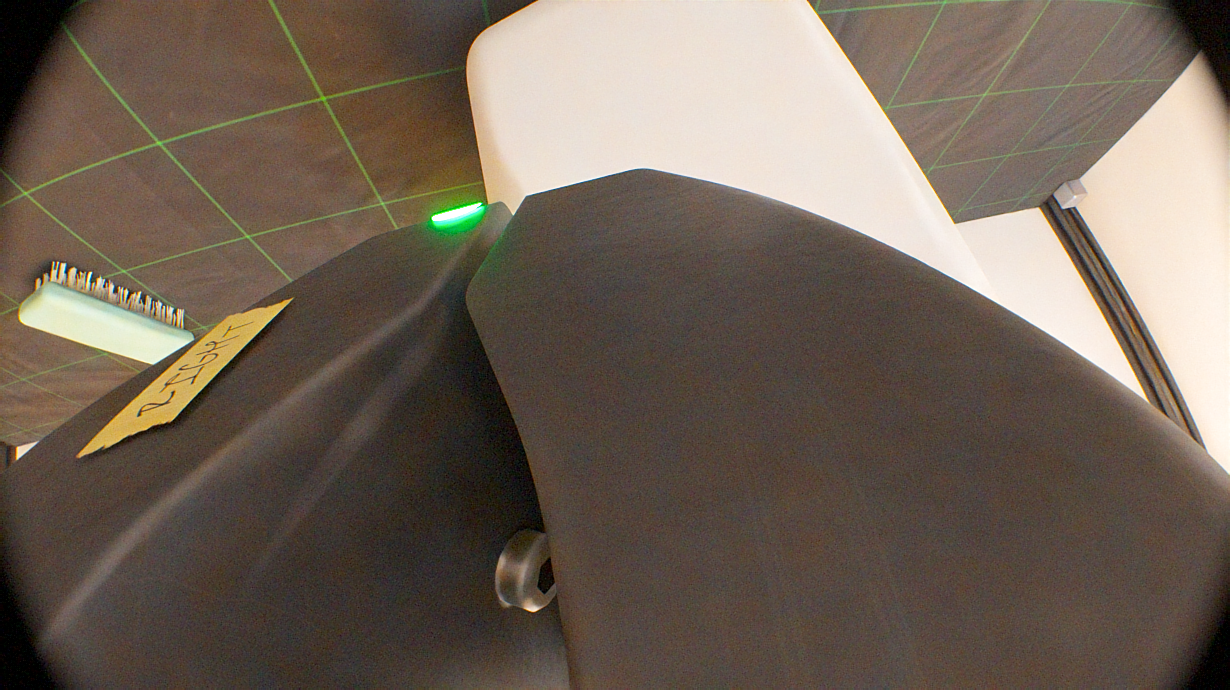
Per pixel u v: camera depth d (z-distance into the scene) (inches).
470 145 10.43
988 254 18.81
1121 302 17.37
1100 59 12.32
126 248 10.02
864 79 11.43
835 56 5.38
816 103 5.18
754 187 5.16
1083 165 17.48
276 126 8.76
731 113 5.47
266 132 8.80
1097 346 17.60
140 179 8.74
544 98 6.38
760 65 5.51
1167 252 15.74
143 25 6.48
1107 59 12.36
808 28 5.48
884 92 11.95
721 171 5.32
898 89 11.96
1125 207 16.86
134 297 11.17
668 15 6.11
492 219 2.00
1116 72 12.94
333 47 7.83
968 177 16.40
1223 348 14.40
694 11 6.00
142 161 8.43
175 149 8.47
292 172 9.75
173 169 8.81
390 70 8.49
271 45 7.47
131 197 9.00
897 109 12.61
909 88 12.01
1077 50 11.86
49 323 9.64
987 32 10.82
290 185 10.02
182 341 11.85
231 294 12.36
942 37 10.72
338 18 7.44
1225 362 14.40
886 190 4.72
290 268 12.18
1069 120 14.68
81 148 7.73
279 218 10.69
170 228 9.98
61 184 8.15
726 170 5.31
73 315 9.70
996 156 15.63
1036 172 17.15
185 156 8.67
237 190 9.71
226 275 11.72
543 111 6.33
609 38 6.31
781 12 5.61
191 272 11.27
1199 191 14.08
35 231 8.74
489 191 6.46
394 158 10.19
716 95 5.59
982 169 16.15
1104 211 17.70
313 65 7.99
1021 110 13.73
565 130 6.13
